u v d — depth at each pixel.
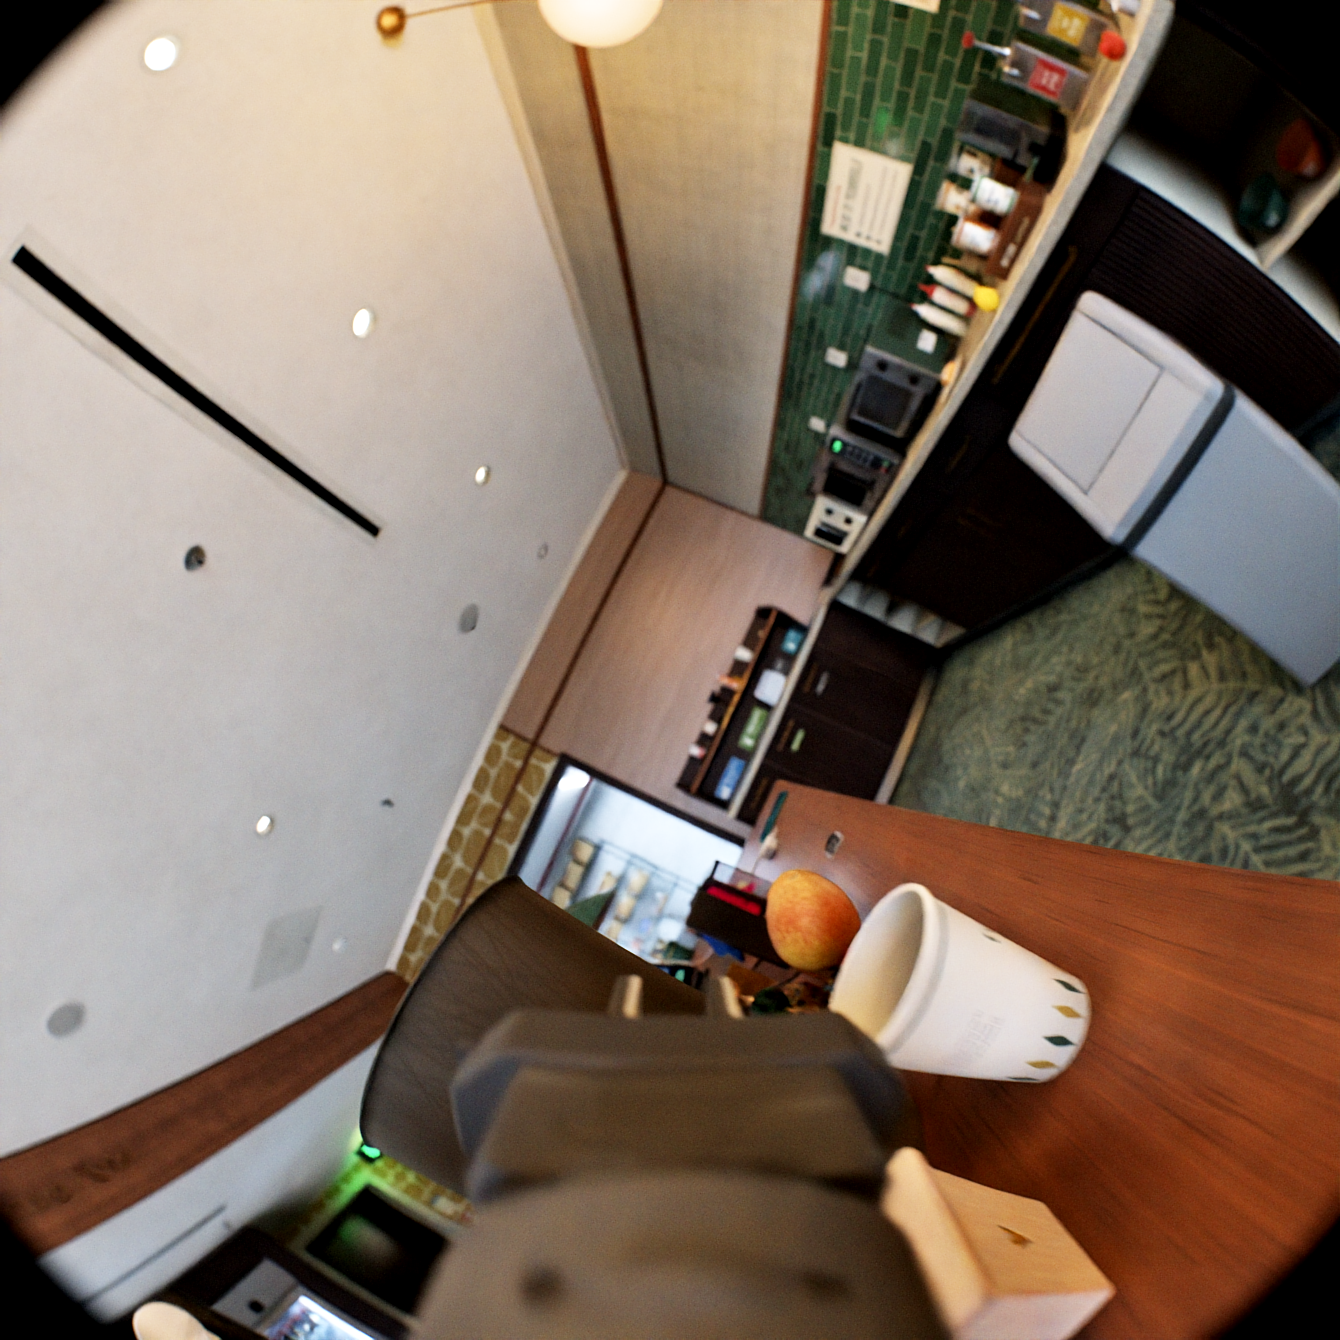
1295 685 0.742
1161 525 0.708
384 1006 3.448
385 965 3.899
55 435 0.751
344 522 1.952
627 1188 0.060
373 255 1.417
